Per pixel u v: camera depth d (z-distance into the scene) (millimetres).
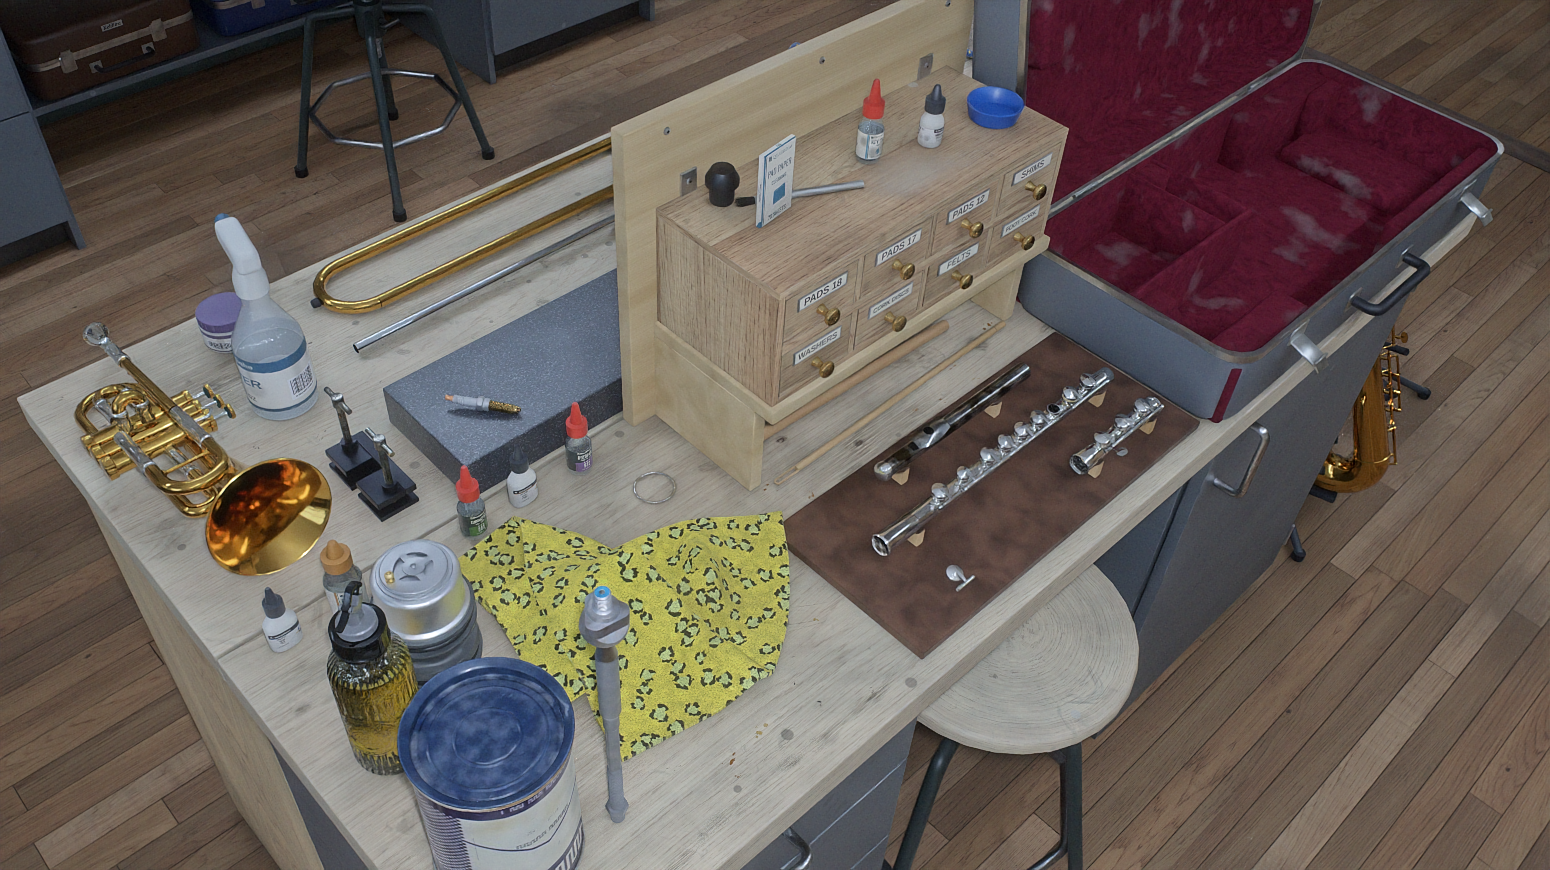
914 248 1252
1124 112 1683
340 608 954
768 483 1335
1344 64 3780
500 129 3349
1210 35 1757
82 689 2117
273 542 1237
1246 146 1732
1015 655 1564
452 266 1546
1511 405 2755
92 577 2279
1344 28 3946
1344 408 1980
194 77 3473
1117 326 1445
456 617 1106
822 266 1160
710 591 1200
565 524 1285
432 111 3398
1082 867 1822
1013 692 1524
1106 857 1983
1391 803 2067
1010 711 1505
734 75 1210
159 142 3248
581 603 1161
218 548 1183
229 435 1352
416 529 1272
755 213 1213
